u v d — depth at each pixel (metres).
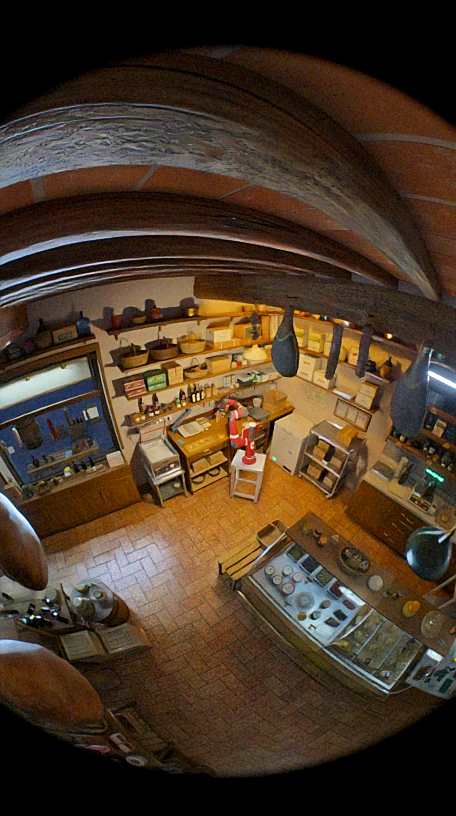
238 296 2.113
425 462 2.220
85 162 0.065
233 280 2.107
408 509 2.038
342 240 0.495
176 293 2.648
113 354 2.536
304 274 1.377
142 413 2.895
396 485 2.347
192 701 0.897
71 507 2.584
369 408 2.634
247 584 1.631
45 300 1.764
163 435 3.409
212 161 0.099
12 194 0.094
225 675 1.230
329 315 1.461
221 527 3.011
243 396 4.165
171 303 2.676
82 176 0.137
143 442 3.168
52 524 2.473
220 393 3.556
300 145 0.069
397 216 0.155
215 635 1.684
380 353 2.475
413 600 0.866
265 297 1.866
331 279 1.316
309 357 3.234
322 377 3.144
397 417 1.116
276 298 1.774
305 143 0.067
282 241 0.433
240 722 0.626
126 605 1.852
